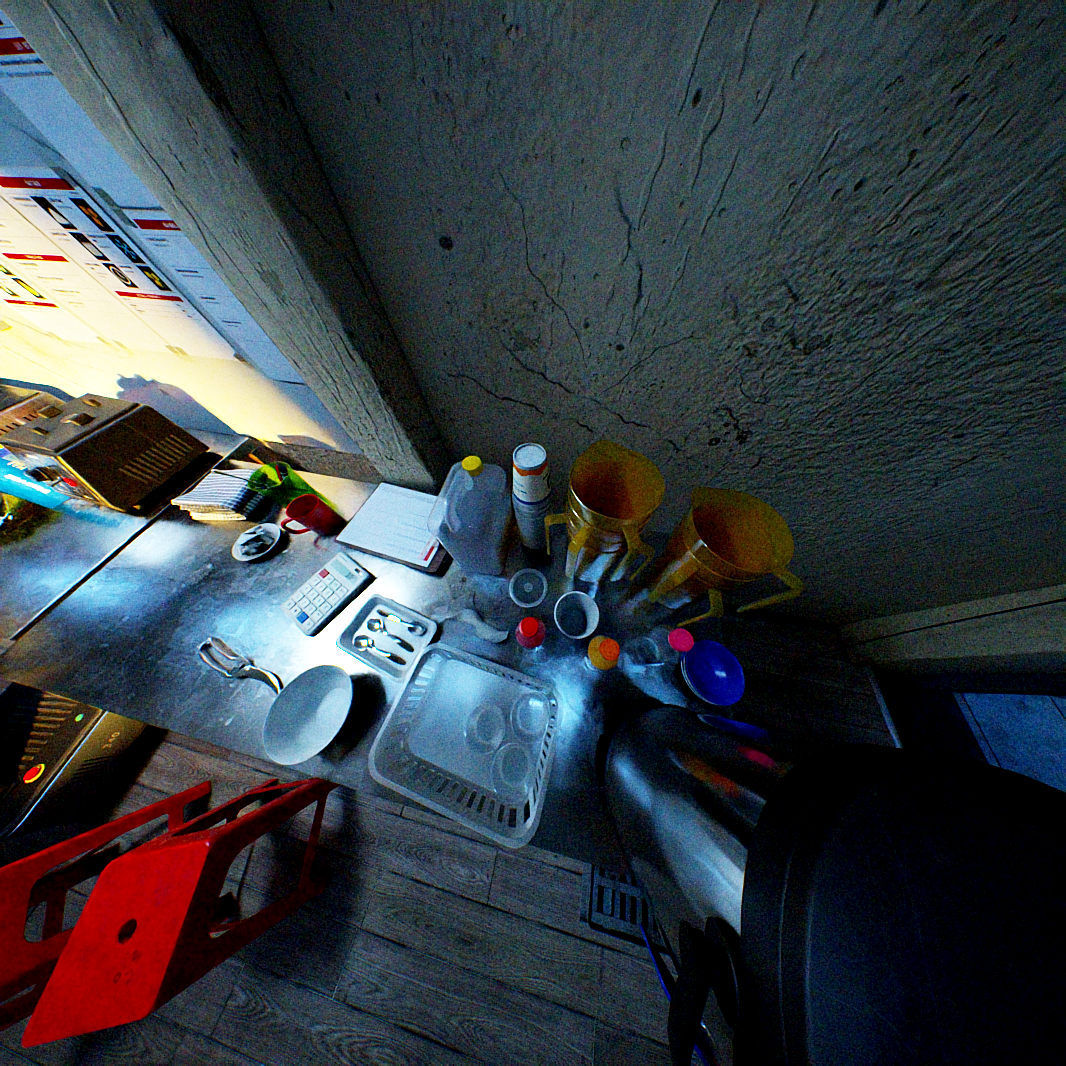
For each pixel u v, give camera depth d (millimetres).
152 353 725
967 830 116
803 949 107
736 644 1308
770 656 1279
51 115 374
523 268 415
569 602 592
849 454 565
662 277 391
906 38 231
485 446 773
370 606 618
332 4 270
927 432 496
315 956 834
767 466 632
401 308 500
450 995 796
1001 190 281
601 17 249
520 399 615
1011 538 665
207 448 895
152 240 484
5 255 568
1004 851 112
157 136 293
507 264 415
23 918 640
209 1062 742
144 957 575
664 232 354
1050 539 644
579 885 907
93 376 866
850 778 138
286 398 767
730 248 354
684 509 830
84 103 283
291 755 448
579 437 674
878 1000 95
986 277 331
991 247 312
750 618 1374
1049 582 772
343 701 528
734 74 258
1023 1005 92
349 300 434
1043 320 351
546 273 414
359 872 925
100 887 626
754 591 1223
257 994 799
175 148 298
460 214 379
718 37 246
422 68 289
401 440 647
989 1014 91
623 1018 775
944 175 280
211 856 657
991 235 305
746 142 287
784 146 285
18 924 632
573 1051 748
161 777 1057
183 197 333
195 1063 741
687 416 566
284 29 286
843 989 98
